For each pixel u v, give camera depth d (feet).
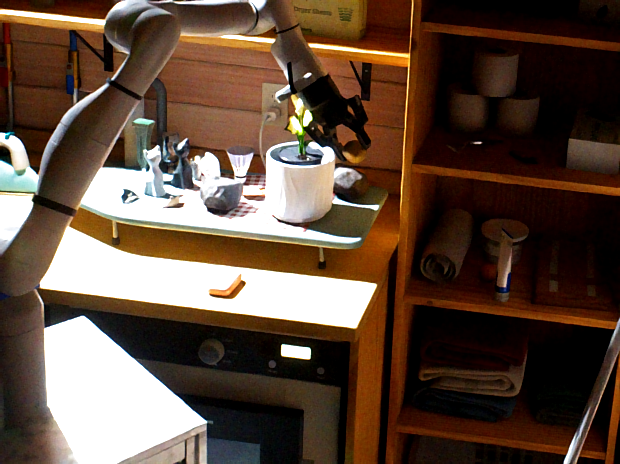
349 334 6.545
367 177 8.618
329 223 7.347
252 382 7.007
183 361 6.997
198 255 7.280
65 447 5.308
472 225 8.266
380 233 7.886
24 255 5.159
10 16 7.673
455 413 7.933
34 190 7.976
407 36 8.050
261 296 6.802
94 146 5.324
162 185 7.533
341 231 7.238
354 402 6.790
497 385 7.859
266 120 8.351
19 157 7.932
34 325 5.347
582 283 7.760
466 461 9.042
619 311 7.528
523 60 8.248
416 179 7.479
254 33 6.456
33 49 8.660
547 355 8.437
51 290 6.668
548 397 7.920
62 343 6.223
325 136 6.573
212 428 7.002
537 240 8.577
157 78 8.445
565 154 7.650
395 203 8.458
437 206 8.656
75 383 5.846
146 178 7.833
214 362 6.899
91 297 6.653
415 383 8.078
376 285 7.089
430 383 7.897
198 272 7.041
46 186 5.223
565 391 7.912
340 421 7.034
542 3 7.442
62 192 5.255
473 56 8.276
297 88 6.306
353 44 7.674
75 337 6.298
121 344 7.008
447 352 7.824
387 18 8.294
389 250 7.619
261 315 6.575
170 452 5.481
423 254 7.653
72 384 5.834
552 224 8.600
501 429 7.836
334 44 7.626
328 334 6.560
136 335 6.977
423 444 8.627
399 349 7.588
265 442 6.991
